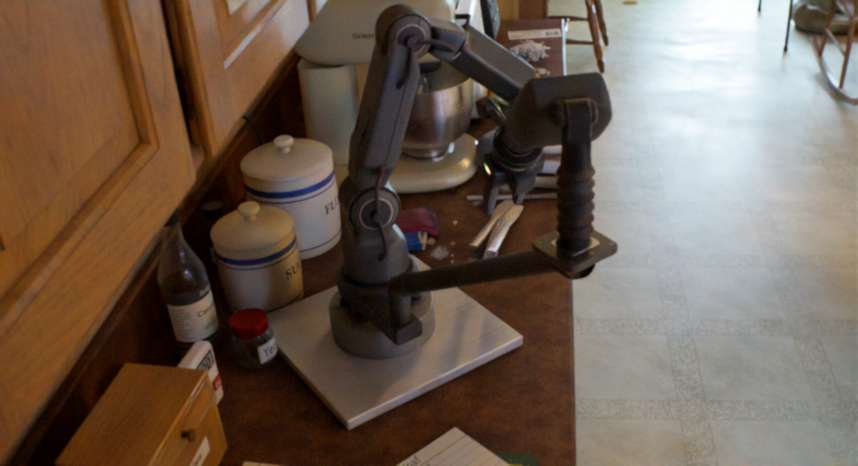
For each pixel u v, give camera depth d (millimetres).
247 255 1312
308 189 1454
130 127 618
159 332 1356
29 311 481
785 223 3254
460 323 1302
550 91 802
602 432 2410
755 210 3349
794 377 2533
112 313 1237
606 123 827
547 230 1541
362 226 1177
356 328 1232
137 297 1283
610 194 3533
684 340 2720
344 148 1724
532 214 1591
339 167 1724
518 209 1601
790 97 4230
